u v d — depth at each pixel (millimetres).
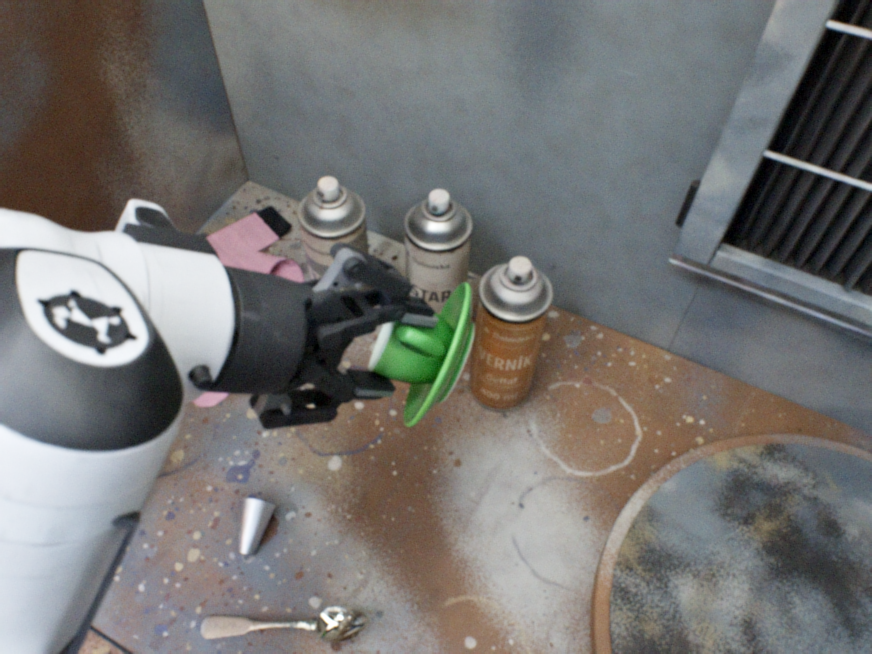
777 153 534
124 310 298
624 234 736
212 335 384
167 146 824
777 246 647
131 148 776
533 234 799
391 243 922
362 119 797
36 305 271
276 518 716
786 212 609
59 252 310
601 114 647
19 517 261
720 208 584
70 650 299
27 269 287
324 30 732
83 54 674
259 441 764
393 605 670
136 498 295
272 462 750
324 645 651
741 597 600
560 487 735
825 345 717
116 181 775
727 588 604
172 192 862
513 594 676
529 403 790
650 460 752
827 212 591
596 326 848
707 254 624
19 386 250
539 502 726
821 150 555
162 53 762
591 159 688
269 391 444
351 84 767
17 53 614
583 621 663
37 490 257
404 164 817
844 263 606
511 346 680
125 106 745
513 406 776
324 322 464
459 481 738
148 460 283
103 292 300
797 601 598
